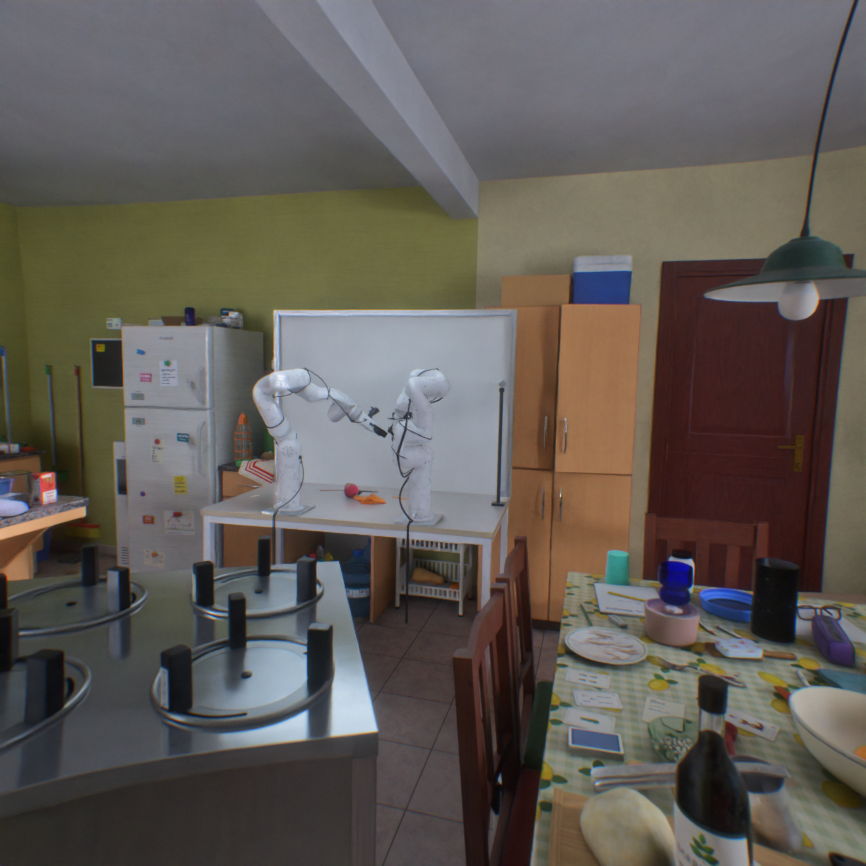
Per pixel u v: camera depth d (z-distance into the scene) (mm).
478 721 1129
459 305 3731
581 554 3260
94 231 4384
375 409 2978
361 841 895
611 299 3199
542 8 1912
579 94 2475
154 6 1991
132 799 821
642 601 1825
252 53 2207
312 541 3934
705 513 3490
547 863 870
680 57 2203
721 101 2547
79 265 4446
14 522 2175
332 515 2640
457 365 3114
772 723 1231
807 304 1184
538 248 3575
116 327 4375
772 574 1568
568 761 1086
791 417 3327
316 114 2712
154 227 4250
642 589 1930
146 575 1512
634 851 820
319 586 1447
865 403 3215
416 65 2261
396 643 3208
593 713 1237
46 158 3445
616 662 1418
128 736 865
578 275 3229
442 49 2147
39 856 806
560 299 3248
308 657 1000
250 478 3517
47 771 807
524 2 1883
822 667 1473
